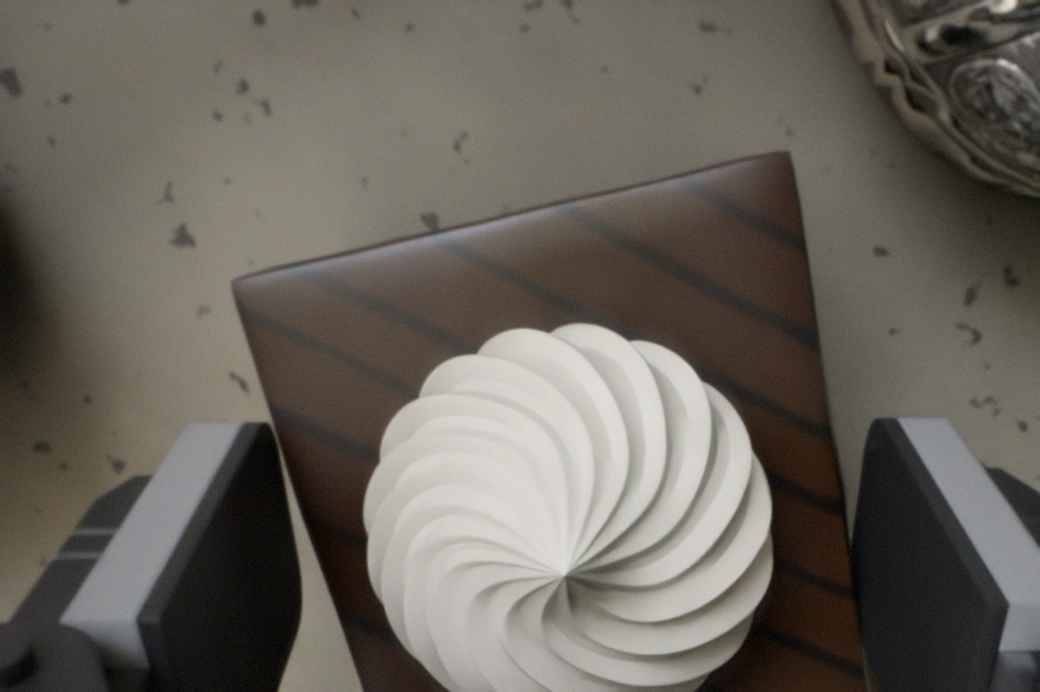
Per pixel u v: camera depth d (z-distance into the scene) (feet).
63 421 0.485
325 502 0.361
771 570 0.337
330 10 0.427
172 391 0.480
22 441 0.488
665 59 0.433
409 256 0.334
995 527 0.297
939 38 0.346
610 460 0.288
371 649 0.380
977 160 0.405
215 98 0.439
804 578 0.371
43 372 0.478
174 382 0.479
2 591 0.514
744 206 0.329
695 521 0.304
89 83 0.437
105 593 0.262
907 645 0.331
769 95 0.438
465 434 0.294
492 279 0.336
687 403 0.307
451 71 0.435
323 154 0.446
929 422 0.353
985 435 0.487
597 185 0.450
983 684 0.280
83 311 0.468
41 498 0.498
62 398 0.482
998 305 0.467
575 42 0.431
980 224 0.455
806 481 0.357
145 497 0.301
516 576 0.284
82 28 0.429
